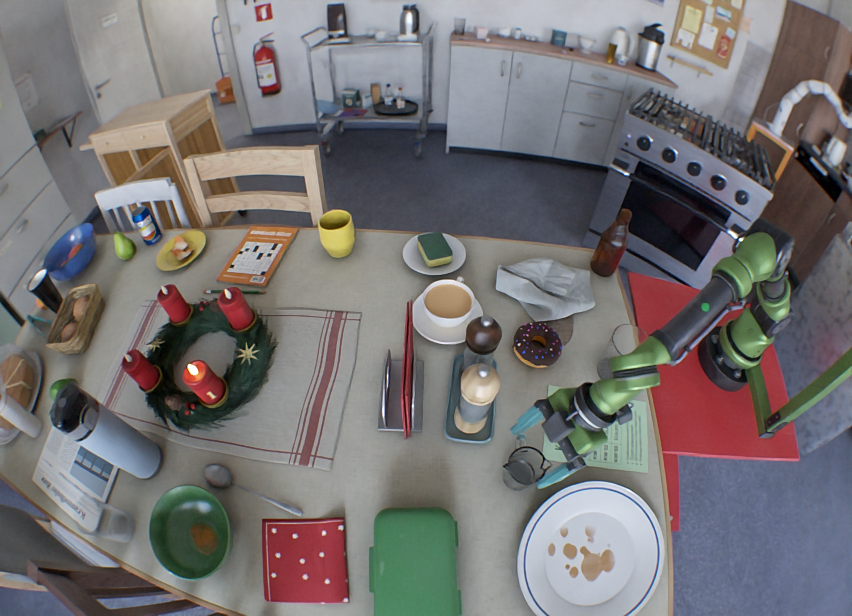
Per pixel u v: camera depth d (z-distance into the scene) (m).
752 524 1.061
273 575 0.470
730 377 0.686
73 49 1.429
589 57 1.945
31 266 1.450
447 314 0.713
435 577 0.434
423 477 0.582
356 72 2.515
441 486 0.574
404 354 0.525
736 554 0.997
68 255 0.880
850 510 0.938
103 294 0.814
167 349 0.661
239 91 2.600
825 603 0.673
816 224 1.617
